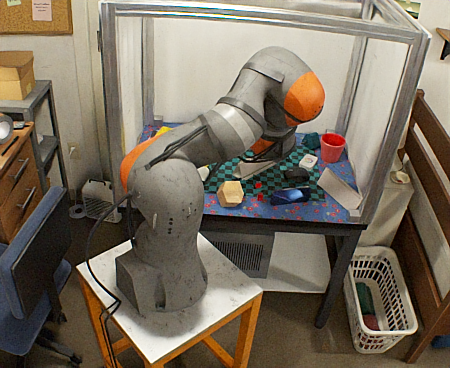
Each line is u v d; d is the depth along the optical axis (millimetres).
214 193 1650
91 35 1998
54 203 1306
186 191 988
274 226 1604
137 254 1151
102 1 1151
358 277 2216
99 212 2412
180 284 1173
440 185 1775
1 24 1912
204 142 1054
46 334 1851
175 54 1834
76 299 2029
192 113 2003
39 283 1289
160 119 1977
